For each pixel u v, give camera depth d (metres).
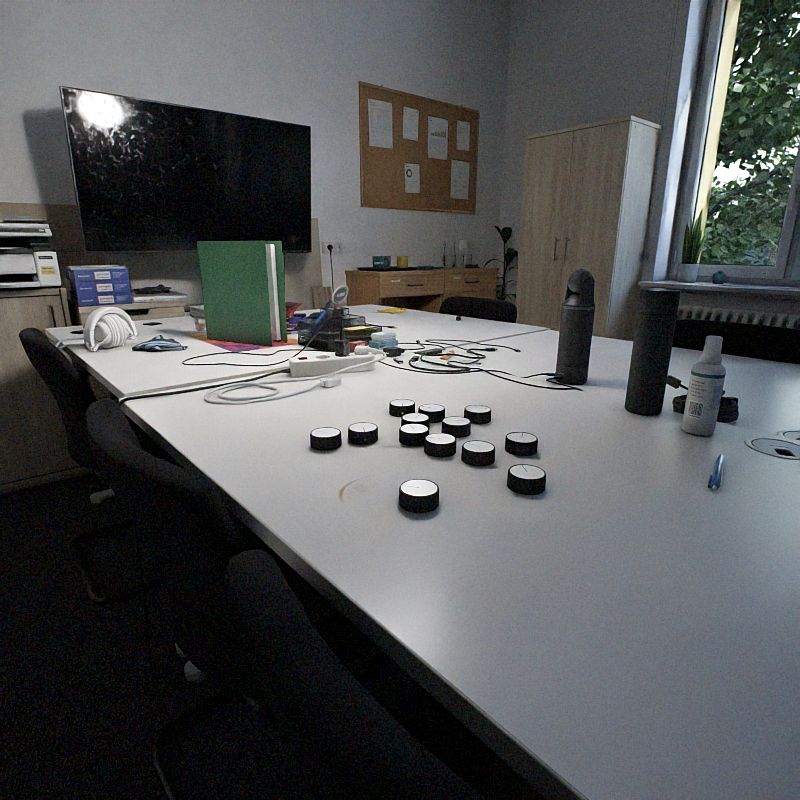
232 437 0.839
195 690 1.234
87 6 2.381
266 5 2.888
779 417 0.991
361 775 0.230
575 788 0.292
